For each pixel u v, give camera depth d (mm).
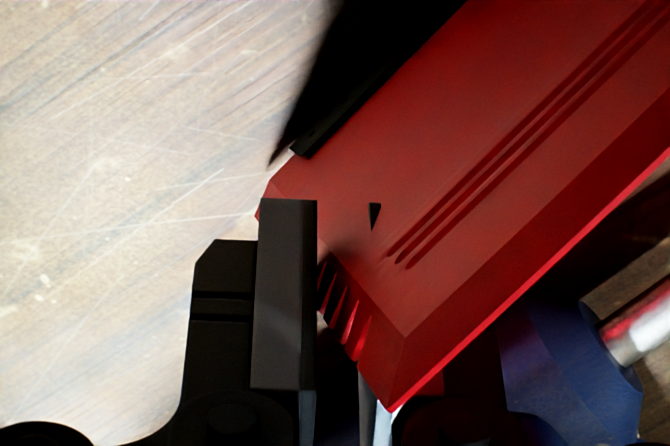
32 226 260
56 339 268
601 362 239
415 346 145
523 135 161
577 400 236
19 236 261
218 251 183
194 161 256
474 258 147
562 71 166
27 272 263
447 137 184
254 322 166
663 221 257
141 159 256
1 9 248
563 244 138
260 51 249
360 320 164
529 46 184
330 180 216
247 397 155
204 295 177
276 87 251
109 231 260
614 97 147
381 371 150
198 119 253
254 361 161
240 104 252
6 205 259
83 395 271
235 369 166
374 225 182
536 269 139
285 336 165
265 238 179
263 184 257
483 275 143
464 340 141
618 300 263
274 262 175
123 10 247
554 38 178
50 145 255
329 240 193
